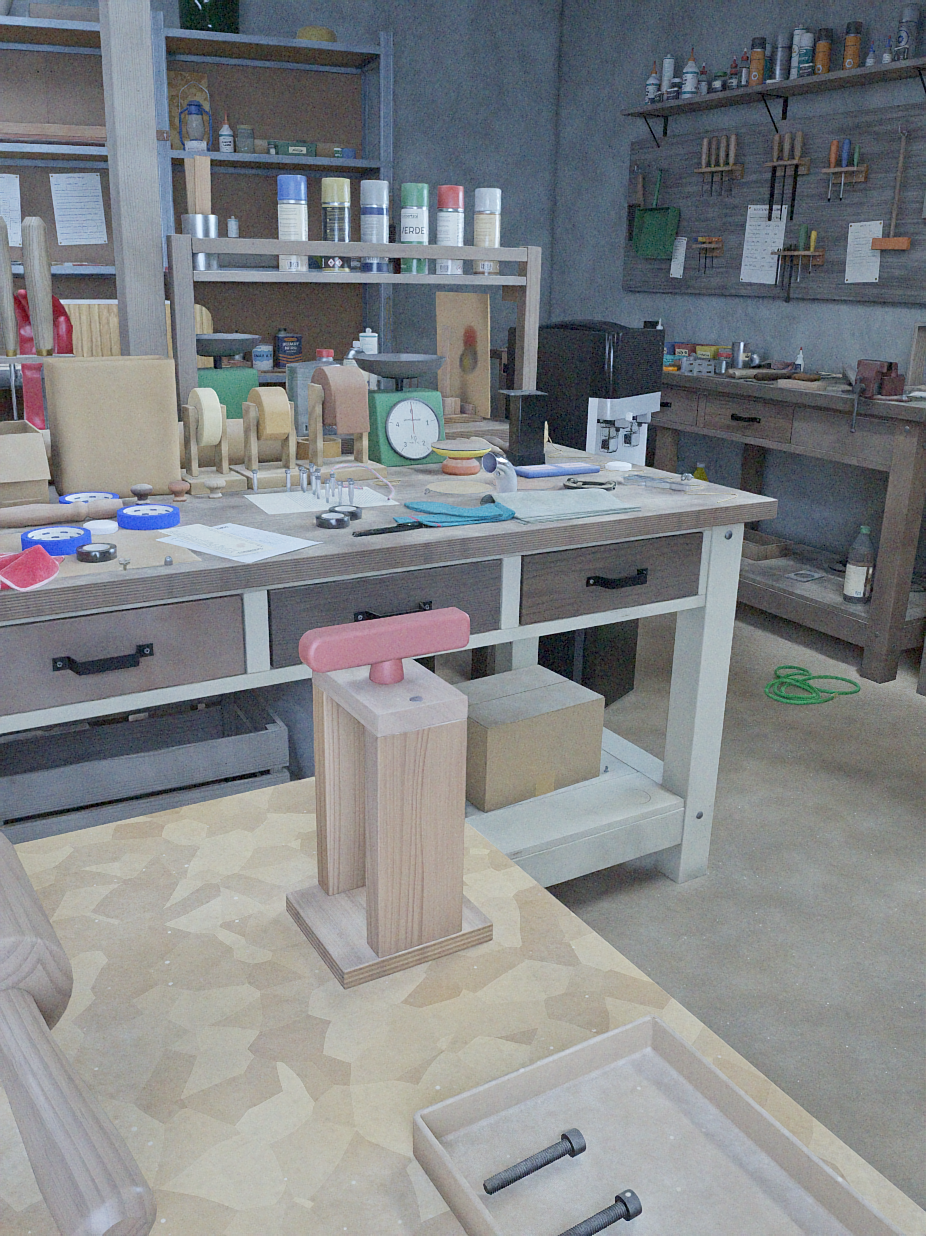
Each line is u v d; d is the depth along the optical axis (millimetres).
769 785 2627
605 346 2644
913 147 3517
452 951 562
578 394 2722
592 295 5177
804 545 4206
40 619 1374
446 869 543
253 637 1538
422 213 2351
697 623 2024
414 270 2384
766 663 3468
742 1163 426
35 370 2355
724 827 2421
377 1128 445
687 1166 424
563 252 5329
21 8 4286
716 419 3769
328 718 558
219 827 686
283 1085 467
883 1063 1685
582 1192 411
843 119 3741
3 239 2015
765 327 4246
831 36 3699
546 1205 405
